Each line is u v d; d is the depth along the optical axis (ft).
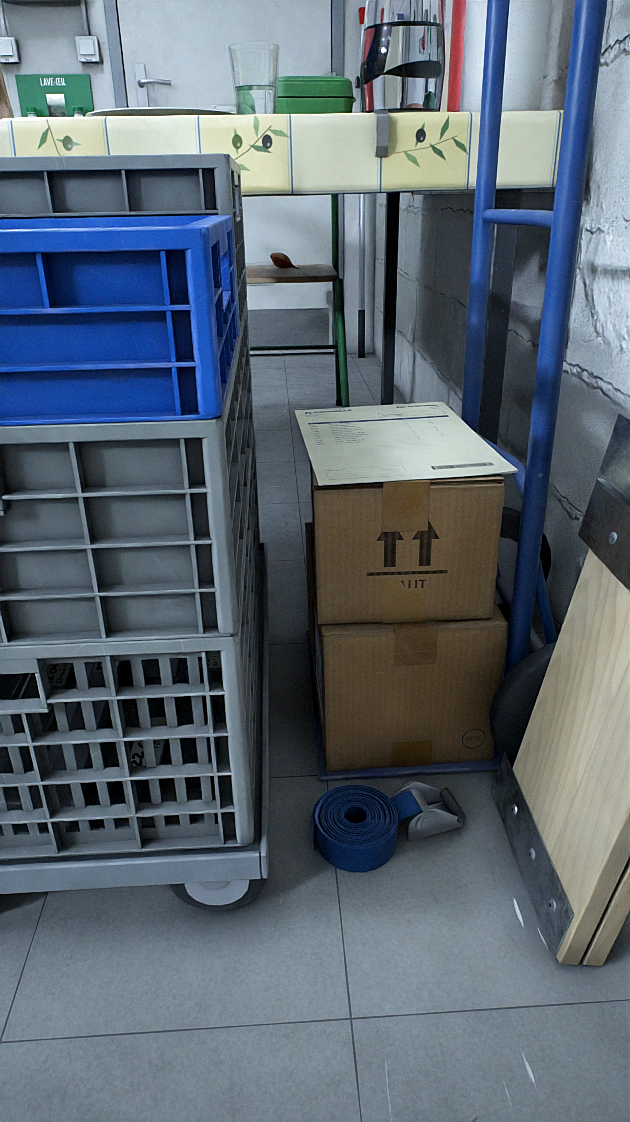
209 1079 1.953
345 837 2.532
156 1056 2.008
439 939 2.309
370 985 2.178
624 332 3.078
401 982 2.185
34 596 1.659
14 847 2.039
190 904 2.356
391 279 6.989
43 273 1.364
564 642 2.395
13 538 1.633
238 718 1.841
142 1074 1.967
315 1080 1.946
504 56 2.730
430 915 2.386
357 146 3.212
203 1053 2.013
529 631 2.763
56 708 1.843
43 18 8.923
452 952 2.268
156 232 1.340
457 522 2.549
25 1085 1.947
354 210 10.052
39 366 1.437
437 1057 1.993
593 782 2.121
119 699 1.833
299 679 3.563
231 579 1.668
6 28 8.945
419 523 2.545
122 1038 2.052
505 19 2.673
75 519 1.621
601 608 2.186
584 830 2.141
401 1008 2.115
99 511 1.616
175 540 1.625
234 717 1.839
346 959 2.253
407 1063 1.981
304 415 3.246
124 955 2.277
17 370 1.437
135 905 2.438
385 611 2.701
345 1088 1.928
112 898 2.464
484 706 2.867
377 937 2.318
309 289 10.470
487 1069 1.964
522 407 4.390
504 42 2.707
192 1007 2.128
